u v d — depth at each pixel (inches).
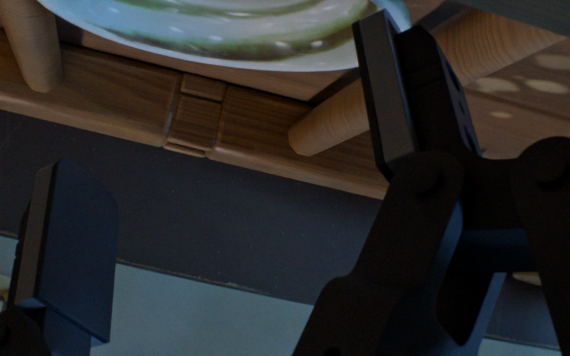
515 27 6.74
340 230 21.33
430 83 5.50
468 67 7.85
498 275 5.09
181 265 20.59
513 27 6.77
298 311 21.74
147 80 14.45
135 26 9.43
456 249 4.89
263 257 20.93
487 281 5.03
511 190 4.64
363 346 4.15
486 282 5.03
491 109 12.68
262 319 21.57
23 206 20.19
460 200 4.62
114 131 14.73
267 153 14.60
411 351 4.36
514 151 15.11
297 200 21.26
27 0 9.05
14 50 11.77
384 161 5.10
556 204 4.20
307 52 9.32
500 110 12.62
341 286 4.47
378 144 5.21
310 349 4.32
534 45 6.82
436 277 4.48
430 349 4.51
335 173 14.76
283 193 21.23
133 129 14.34
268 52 9.58
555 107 11.77
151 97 14.42
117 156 20.72
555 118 12.35
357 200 21.51
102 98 14.29
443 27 8.20
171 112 14.46
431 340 4.51
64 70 14.25
